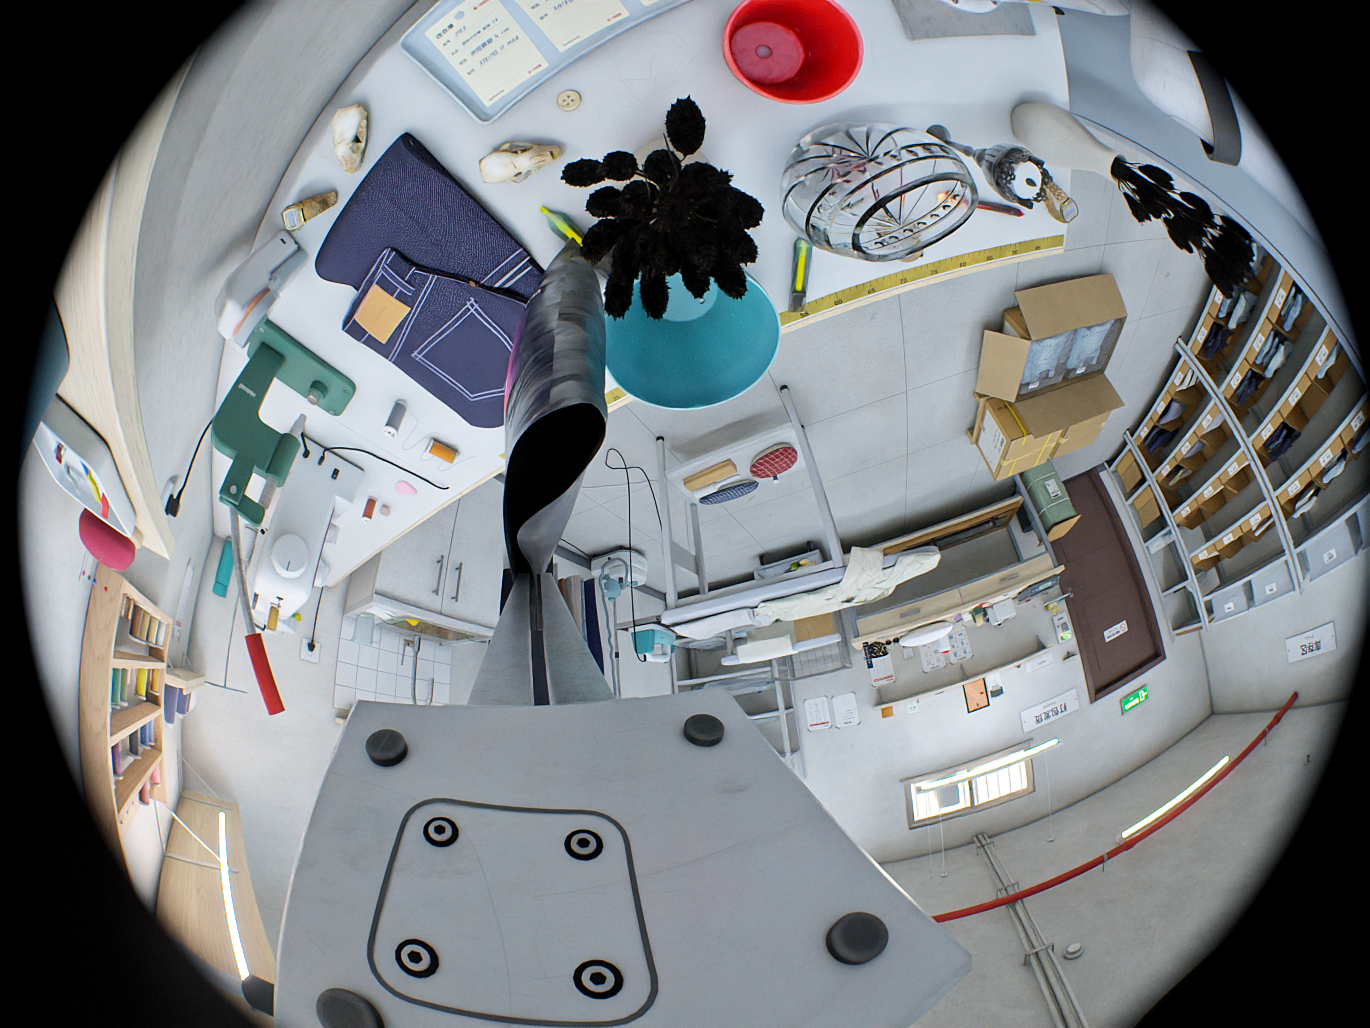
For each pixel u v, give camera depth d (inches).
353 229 8.60
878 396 66.34
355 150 6.28
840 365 59.27
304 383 14.84
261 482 21.21
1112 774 57.71
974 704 95.79
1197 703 43.77
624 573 105.24
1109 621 82.89
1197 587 49.46
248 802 16.36
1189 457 52.86
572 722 1.98
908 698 103.70
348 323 12.74
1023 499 96.49
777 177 11.91
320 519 19.04
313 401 15.17
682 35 6.37
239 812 13.98
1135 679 67.03
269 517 20.97
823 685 126.45
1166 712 52.86
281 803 21.42
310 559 17.63
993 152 6.51
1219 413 33.61
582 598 79.08
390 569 44.07
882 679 117.75
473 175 9.83
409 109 6.25
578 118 8.92
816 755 116.21
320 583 19.16
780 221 13.76
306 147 5.05
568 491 6.22
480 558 60.79
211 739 15.69
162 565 8.95
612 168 3.72
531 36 5.35
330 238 8.49
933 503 109.83
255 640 9.21
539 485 8.60
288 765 25.93
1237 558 35.49
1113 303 34.80
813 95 6.87
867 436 76.97
